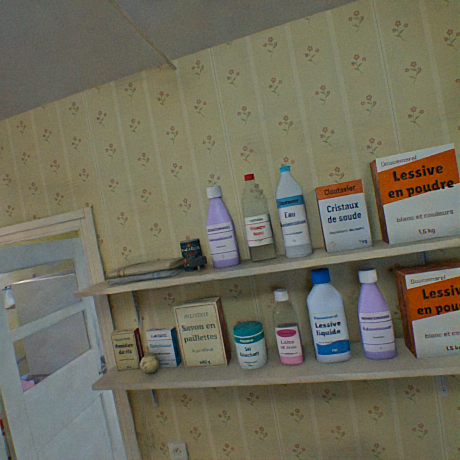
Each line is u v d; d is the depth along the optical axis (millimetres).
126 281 989
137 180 1142
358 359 875
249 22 938
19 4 702
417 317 808
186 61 1064
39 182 1251
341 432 1026
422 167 783
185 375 972
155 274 962
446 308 793
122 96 1133
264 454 1099
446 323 795
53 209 1243
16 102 1152
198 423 1154
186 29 918
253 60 1008
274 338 1059
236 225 1063
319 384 1033
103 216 1188
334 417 1028
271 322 1057
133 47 958
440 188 775
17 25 767
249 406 1099
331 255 819
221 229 941
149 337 1070
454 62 869
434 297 797
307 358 938
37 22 771
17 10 719
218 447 1141
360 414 1007
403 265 943
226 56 1029
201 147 1073
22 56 893
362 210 844
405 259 941
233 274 870
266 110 1010
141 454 1227
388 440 990
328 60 953
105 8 771
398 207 806
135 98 1120
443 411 944
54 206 1241
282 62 987
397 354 860
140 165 1135
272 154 1016
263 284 1055
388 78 915
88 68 1025
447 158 766
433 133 897
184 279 908
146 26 871
